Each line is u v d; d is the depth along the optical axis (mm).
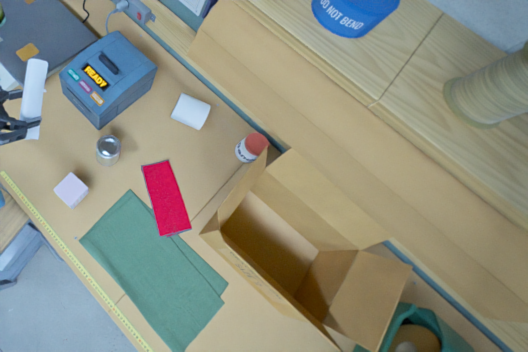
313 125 564
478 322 897
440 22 498
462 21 520
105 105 885
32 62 682
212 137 1037
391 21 485
